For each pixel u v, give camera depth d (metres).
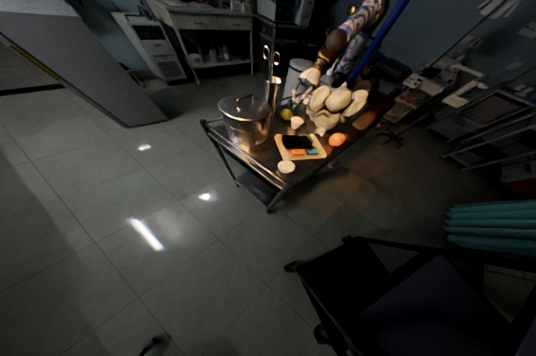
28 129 1.187
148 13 1.307
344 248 0.963
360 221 1.308
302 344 0.813
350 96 0.444
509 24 1.575
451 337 0.444
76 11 1.208
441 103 2.360
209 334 0.767
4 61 1.543
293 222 1.185
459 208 1.148
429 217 1.485
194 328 0.769
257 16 1.829
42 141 1.156
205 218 1.075
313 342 0.826
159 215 1.028
